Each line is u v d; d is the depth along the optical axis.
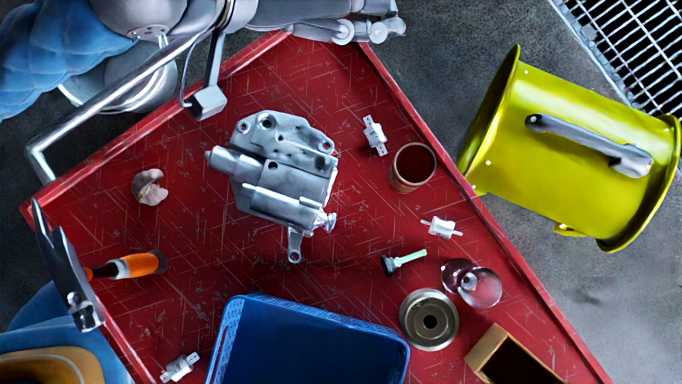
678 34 2.378
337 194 1.039
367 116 1.031
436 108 1.794
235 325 1.002
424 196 1.037
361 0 0.557
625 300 1.749
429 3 1.816
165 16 0.467
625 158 1.318
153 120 1.024
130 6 0.451
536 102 1.403
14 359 1.207
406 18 1.814
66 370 1.189
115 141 1.021
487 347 0.954
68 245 0.727
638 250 1.758
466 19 1.811
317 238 1.034
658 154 1.391
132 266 0.886
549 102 1.407
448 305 0.963
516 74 1.429
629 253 1.758
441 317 0.961
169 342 1.025
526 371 1.011
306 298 1.027
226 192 1.041
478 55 1.803
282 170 0.979
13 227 1.784
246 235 1.036
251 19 0.531
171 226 1.038
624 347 1.740
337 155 1.043
